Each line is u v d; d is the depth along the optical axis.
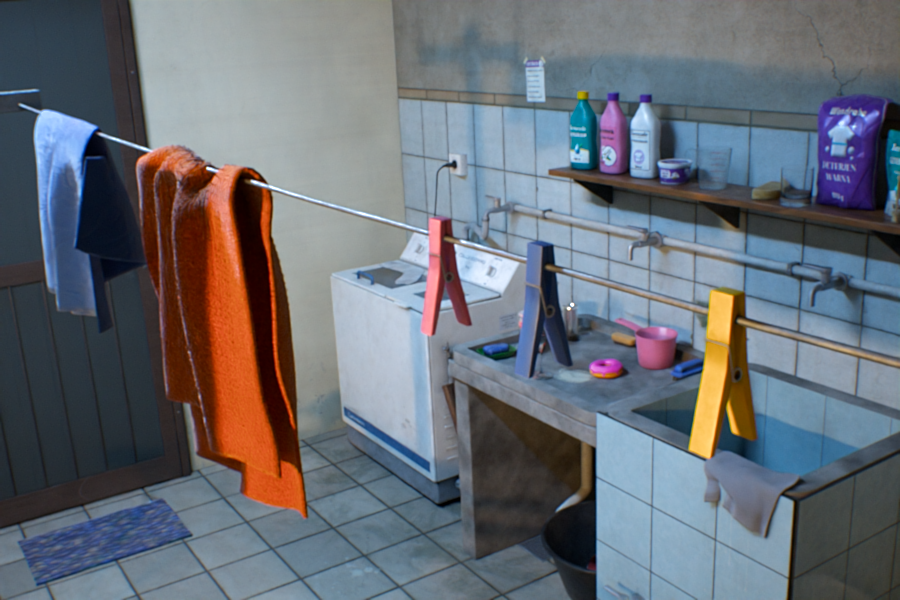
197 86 3.833
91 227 1.297
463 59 3.854
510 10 3.540
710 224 2.931
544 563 3.347
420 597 3.184
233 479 4.086
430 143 4.188
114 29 3.575
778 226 2.717
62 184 1.414
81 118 3.589
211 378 0.978
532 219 3.681
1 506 3.718
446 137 4.072
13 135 3.470
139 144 3.719
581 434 2.687
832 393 2.627
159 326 3.920
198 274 0.942
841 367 2.630
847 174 2.367
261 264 0.966
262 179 0.864
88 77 3.711
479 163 3.904
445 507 3.768
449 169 4.105
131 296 3.840
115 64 3.605
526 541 3.486
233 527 3.689
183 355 1.064
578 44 3.268
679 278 3.088
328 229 4.294
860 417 2.535
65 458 3.830
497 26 3.625
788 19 2.552
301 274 4.268
